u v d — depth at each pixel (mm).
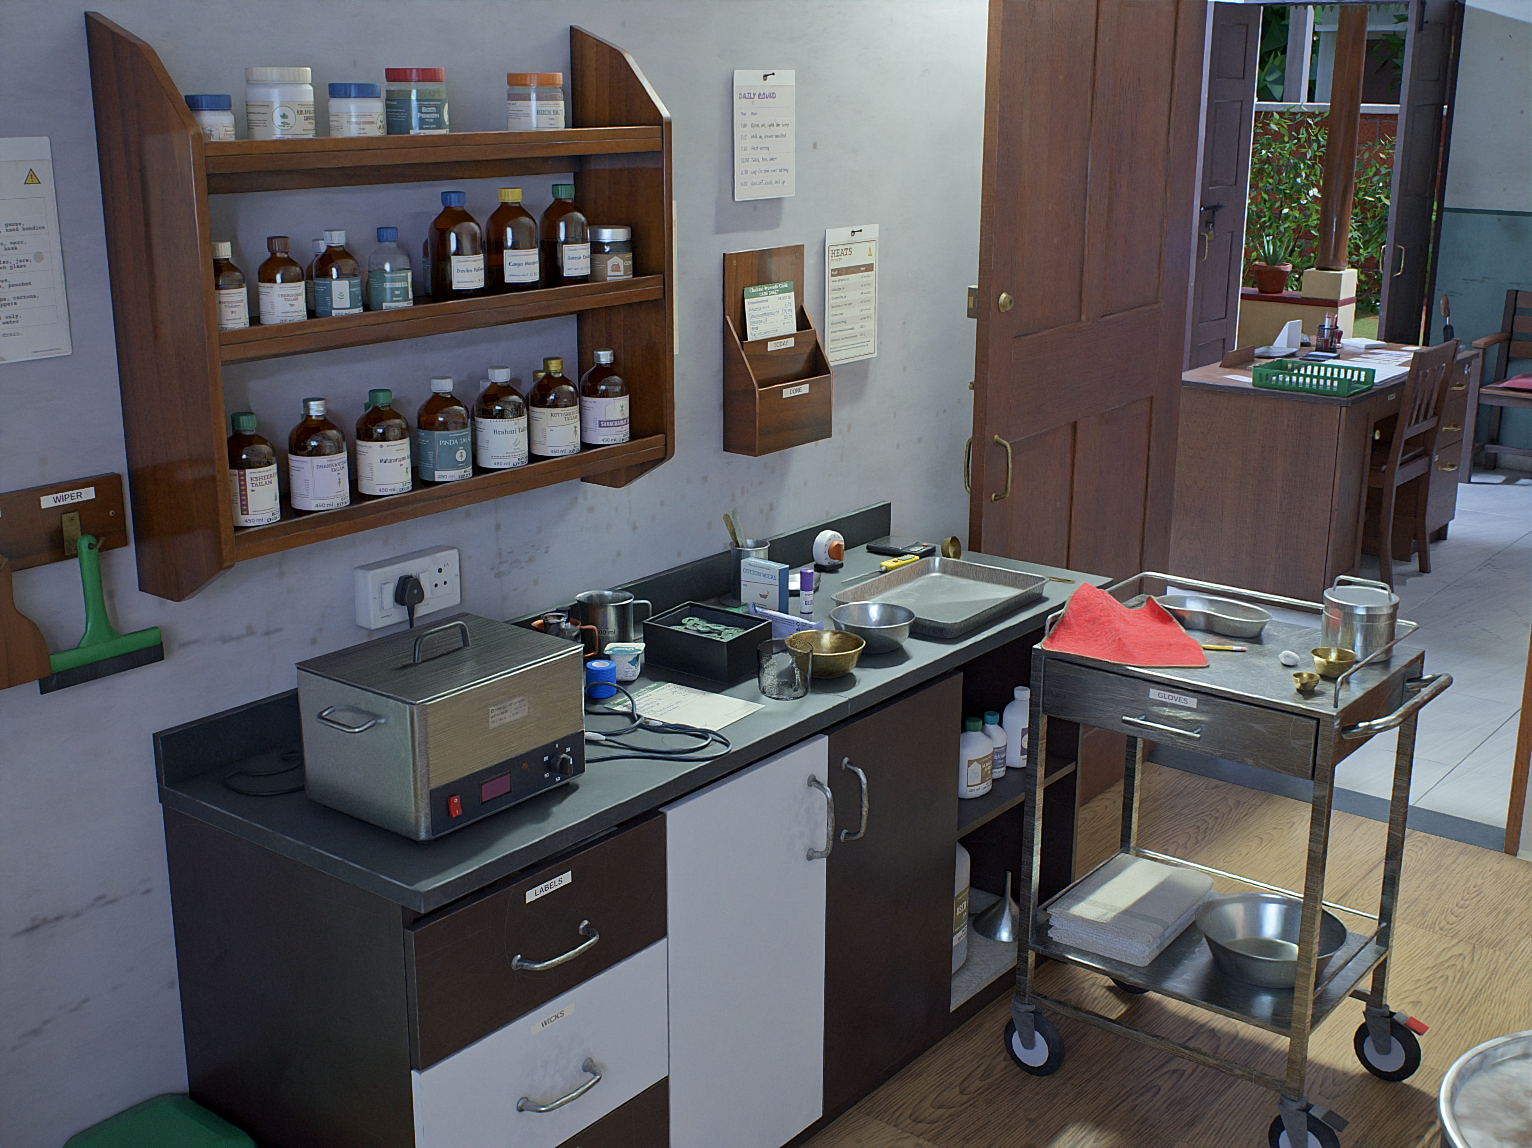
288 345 2329
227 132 2262
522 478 2708
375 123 2433
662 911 2625
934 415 3958
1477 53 8193
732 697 2875
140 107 2206
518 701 2387
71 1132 2510
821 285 3547
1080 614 3221
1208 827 4486
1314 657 3018
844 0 3447
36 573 2320
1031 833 3257
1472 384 8087
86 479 2333
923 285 3834
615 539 3196
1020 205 3818
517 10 2799
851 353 3657
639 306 2925
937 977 3319
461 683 2318
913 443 3911
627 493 3200
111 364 2352
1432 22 8022
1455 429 6865
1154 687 3033
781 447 3401
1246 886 4165
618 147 2747
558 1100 2451
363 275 2558
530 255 2678
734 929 2777
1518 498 7929
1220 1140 3181
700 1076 2774
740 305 3344
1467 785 4759
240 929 2473
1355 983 3181
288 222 2532
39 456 2295
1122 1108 3276
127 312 2317
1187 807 4607
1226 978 3191
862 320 3668
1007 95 3682
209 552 2319
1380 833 4458
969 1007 3570
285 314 2360
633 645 2962
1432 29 8040
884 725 3020
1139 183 4260
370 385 2698
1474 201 8338
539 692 2417
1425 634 6024
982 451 3862
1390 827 3251
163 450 2333
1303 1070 3032
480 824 2391
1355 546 6336
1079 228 4048
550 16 2856
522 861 2329
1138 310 4370
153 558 2402
